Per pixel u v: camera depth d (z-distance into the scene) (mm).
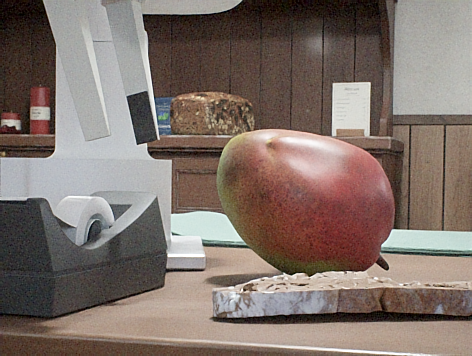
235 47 2711
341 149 627
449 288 503
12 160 736
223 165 650
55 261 486
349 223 605
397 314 517
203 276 678
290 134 642
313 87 2655
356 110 2488
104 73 751
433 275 702
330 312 492
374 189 619
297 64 2666
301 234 610
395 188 2623
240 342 432
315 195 604
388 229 635
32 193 728
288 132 648
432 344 431
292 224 610
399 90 2619
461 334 458
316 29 2649
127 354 443
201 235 943
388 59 2490
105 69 751
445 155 2587
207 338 439
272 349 426
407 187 2615
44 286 486
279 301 485
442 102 2590
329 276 551
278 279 540
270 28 2683
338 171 614
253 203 627
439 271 729
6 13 2859
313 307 489
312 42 2653
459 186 2578
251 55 2700
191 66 2747
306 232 608
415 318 504
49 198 729
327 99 2646
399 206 2621
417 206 2608
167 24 2763
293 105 2671
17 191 737
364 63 2617
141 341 442
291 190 610
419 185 2606
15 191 737
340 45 2633
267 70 2688
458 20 2574
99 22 750
